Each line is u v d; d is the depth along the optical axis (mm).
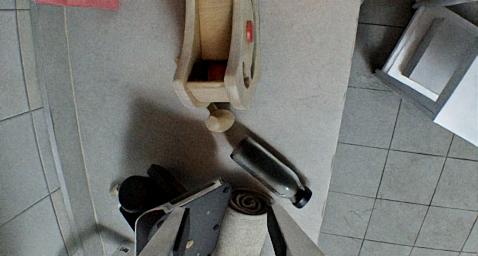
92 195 666
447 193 1347
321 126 472
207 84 323
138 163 593
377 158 1377
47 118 524
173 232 96
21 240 486
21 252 485
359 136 1363
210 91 336
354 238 1562
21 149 480
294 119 479
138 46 503
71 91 568
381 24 1176
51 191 562
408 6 1125
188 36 350
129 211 457
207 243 496
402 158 1347
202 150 544
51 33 494
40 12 460
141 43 499
